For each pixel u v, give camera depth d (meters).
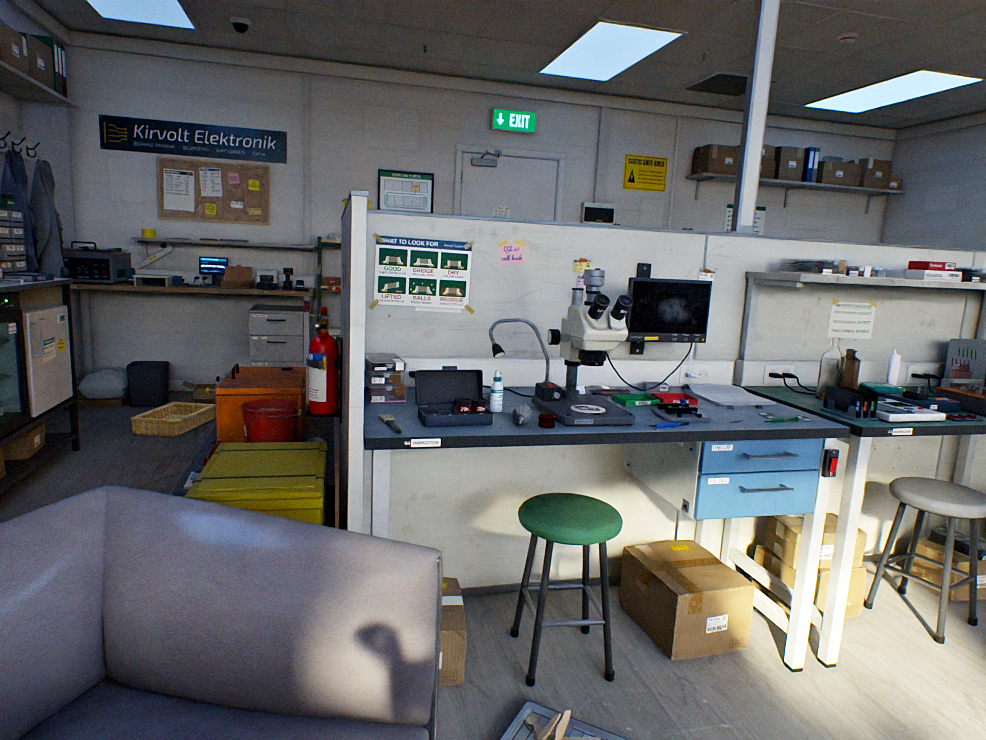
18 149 3.747
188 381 5.068
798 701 1.772
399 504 2.119
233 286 4.594
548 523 1.737
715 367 2.257
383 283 1.974
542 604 1.767
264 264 5.065
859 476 1.825
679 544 2.226
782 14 3.586
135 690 1.017
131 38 4.545
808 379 2.362
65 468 3.264
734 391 2.132
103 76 4.581
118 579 1.026
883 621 2.205
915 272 2.194
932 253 2.464
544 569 1.764
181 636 0.968
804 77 4.725
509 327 2.104
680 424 1.684
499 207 5.441
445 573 2.203
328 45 4.528
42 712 0.914
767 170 5.696
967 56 4.110
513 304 2.093
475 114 5.256
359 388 1.414
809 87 4.974
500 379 1.728
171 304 4.952
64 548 1.017
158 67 4.654
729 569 2.063
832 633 1.905
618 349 2.213
